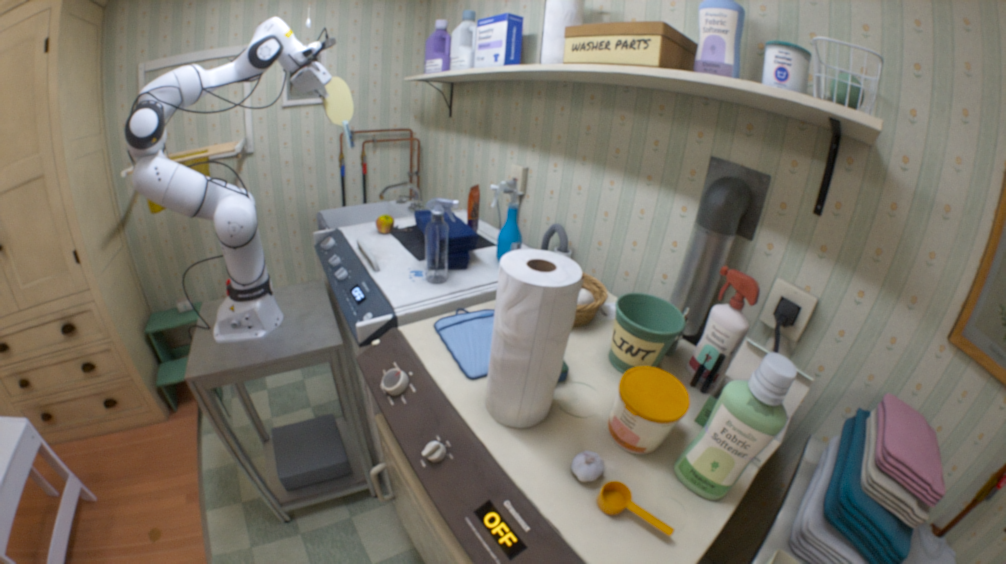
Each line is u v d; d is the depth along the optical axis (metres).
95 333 0.970
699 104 0.724
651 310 0.737
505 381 0.525
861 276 0.466
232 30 1.183
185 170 0.619
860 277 0.468
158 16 0.904
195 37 1.086
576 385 0.664
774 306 0.645
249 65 0.721
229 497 1.096
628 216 1.011
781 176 0.596
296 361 0.823
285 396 1.691
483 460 0.505
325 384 1.819
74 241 0.797
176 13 0.957
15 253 0.586
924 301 0.328
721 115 0.683
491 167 1.552
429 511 0.565
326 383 1.827
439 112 1.843
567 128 1.129
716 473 0.399
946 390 0.262
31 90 0.430
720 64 0.532
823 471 0.418
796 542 0.342
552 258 0.509
